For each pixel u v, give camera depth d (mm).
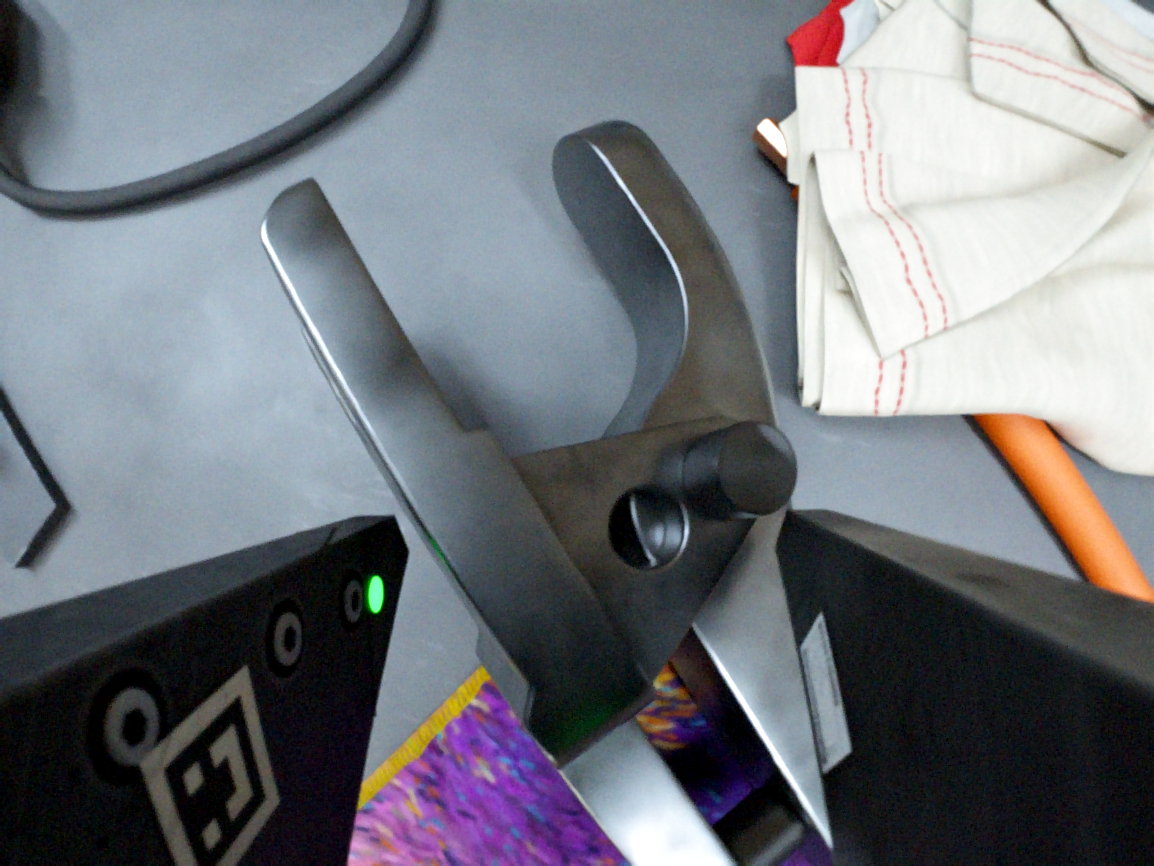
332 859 61
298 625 60
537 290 143
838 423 139
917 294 120
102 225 146
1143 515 136
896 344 122
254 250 145
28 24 161
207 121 151
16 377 139
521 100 152
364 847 122
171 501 135
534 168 148
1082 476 138
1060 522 128
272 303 143
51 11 162
